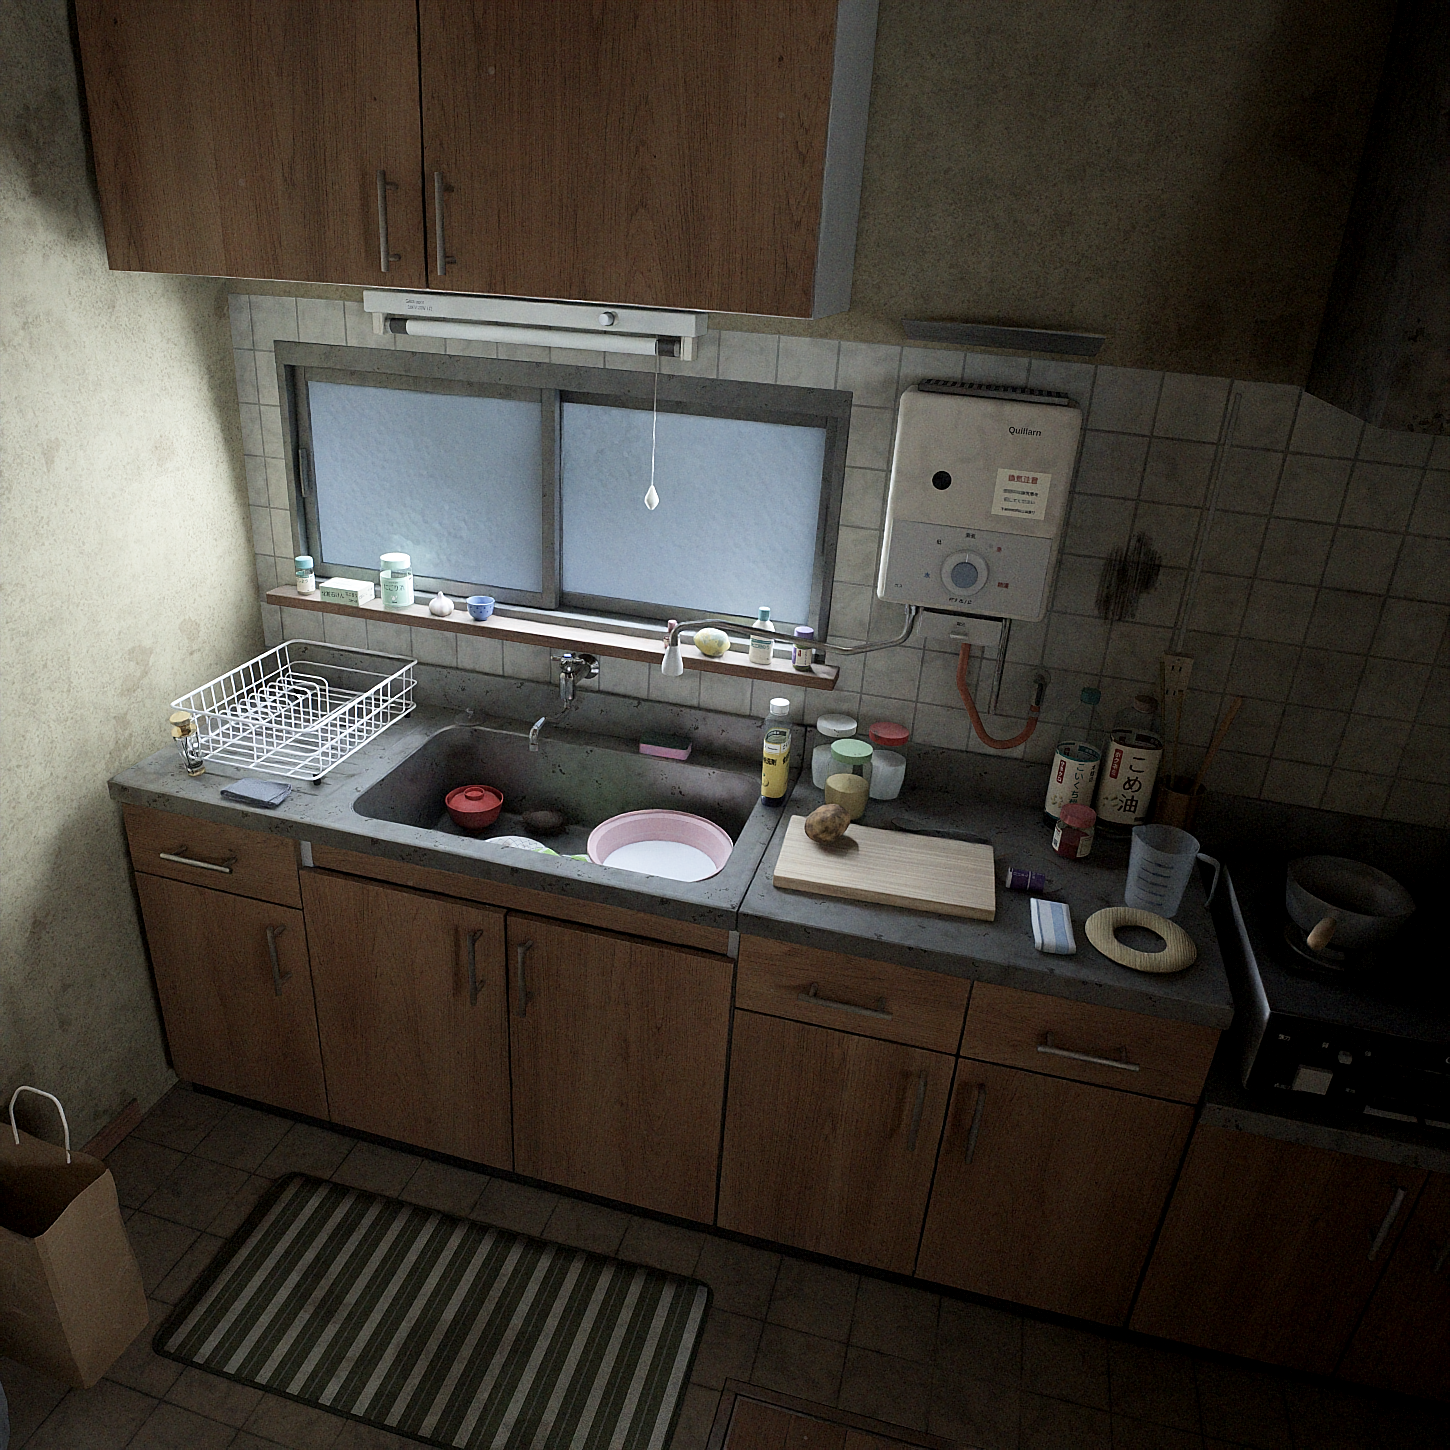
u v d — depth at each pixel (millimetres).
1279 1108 1622
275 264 1695
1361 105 1546
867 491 1957
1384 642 1825
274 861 1956
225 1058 2207
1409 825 1916
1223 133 1606
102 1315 1726
